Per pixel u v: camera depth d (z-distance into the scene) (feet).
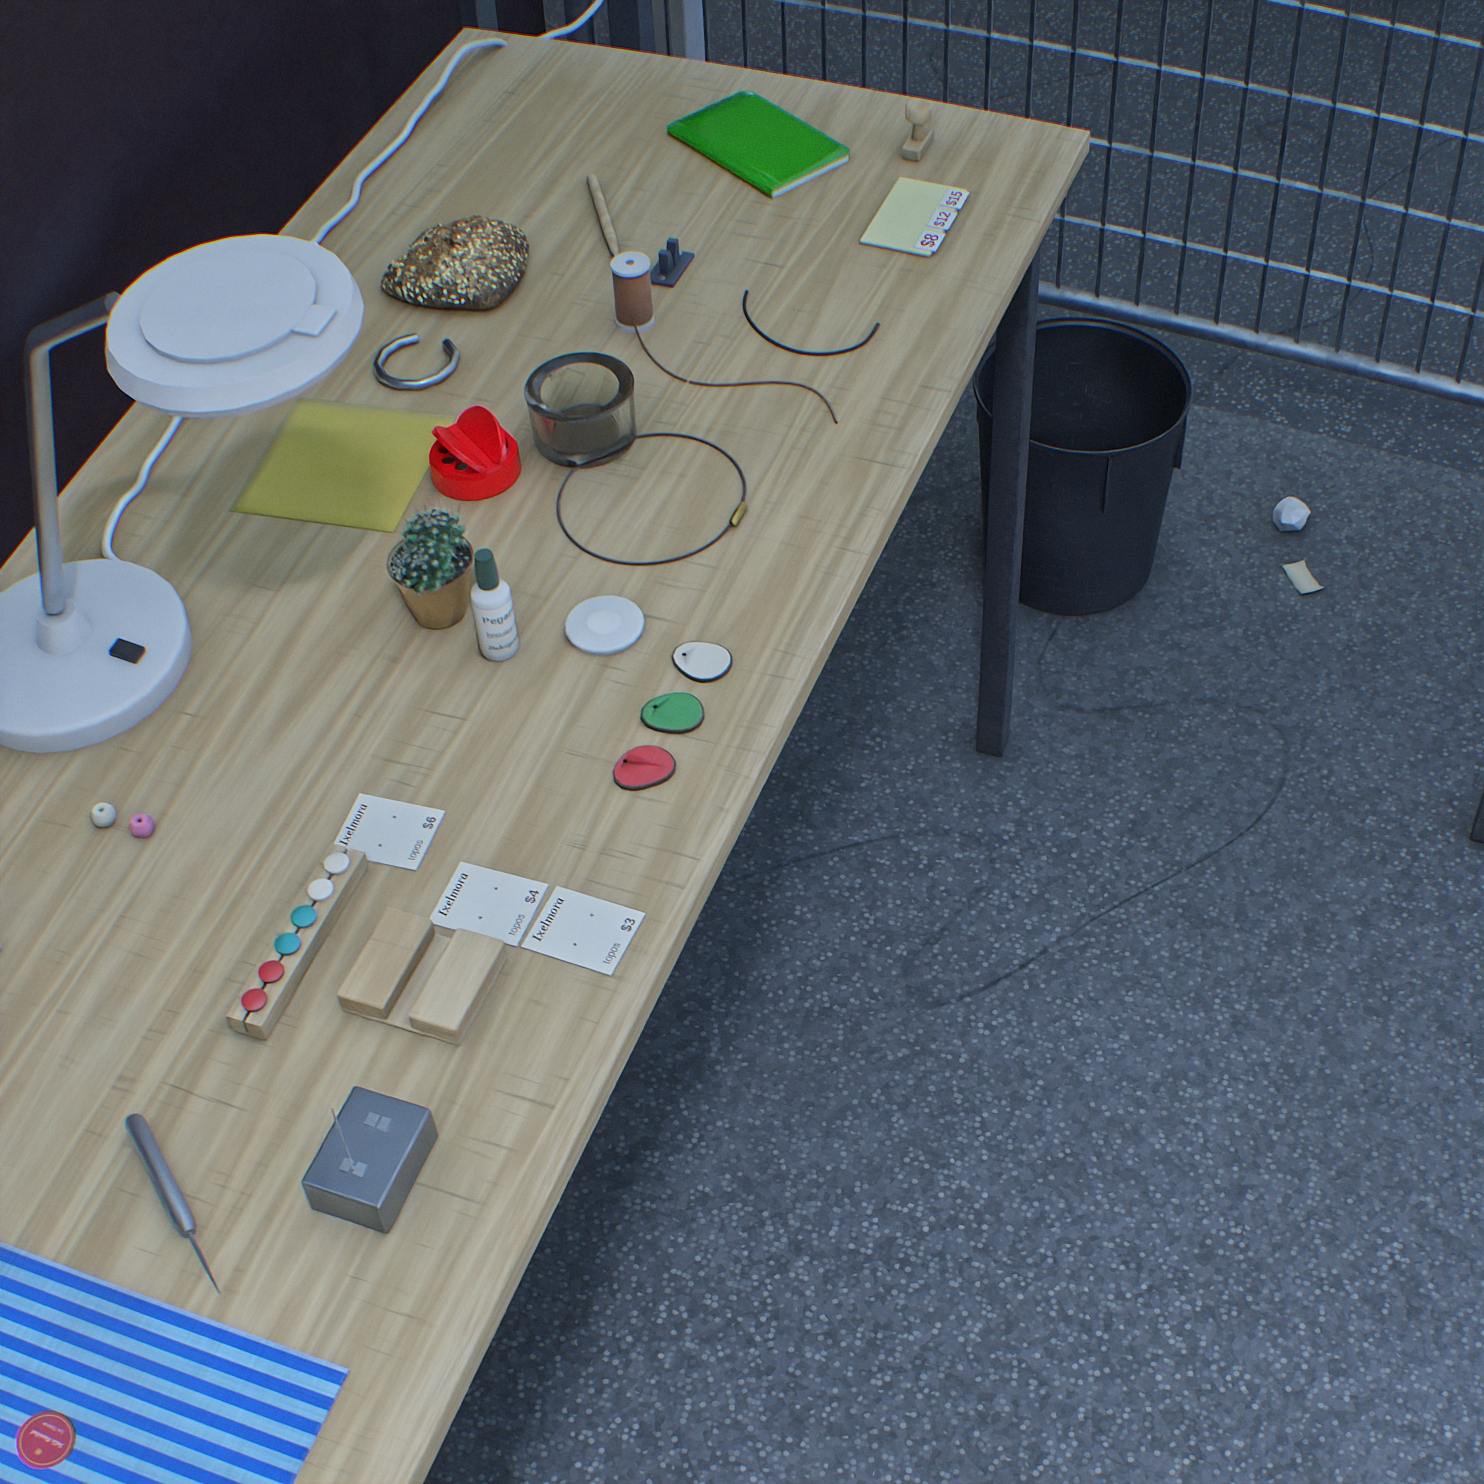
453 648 5.039
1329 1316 6.964
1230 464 9.146
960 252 5.865
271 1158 4.289
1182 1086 7.441
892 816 8.079
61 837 4.739
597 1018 4.472
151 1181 4.258
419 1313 4.105
